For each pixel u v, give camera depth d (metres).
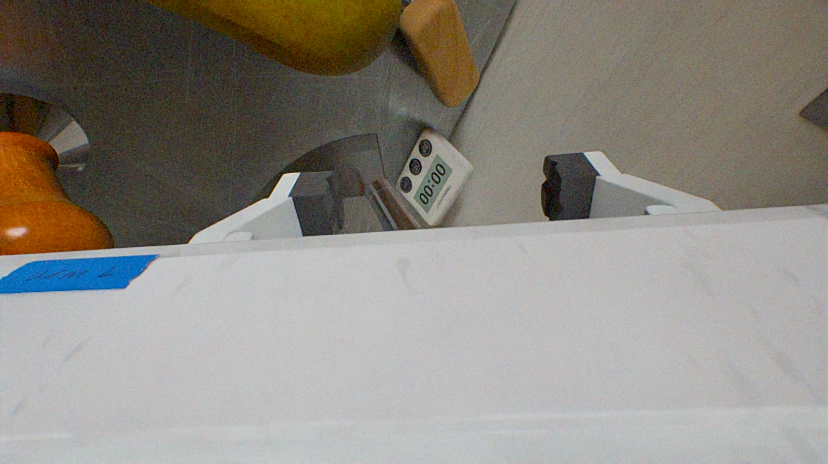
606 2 0.313
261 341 0.055
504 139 0.409
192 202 0.293
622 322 0.052
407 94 0.346
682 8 0.281
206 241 0.090
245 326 0.057
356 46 0.189
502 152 0.414
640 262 0.061
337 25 0.177
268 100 0.271
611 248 0.064
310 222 0.112
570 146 0.361
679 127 0.298
